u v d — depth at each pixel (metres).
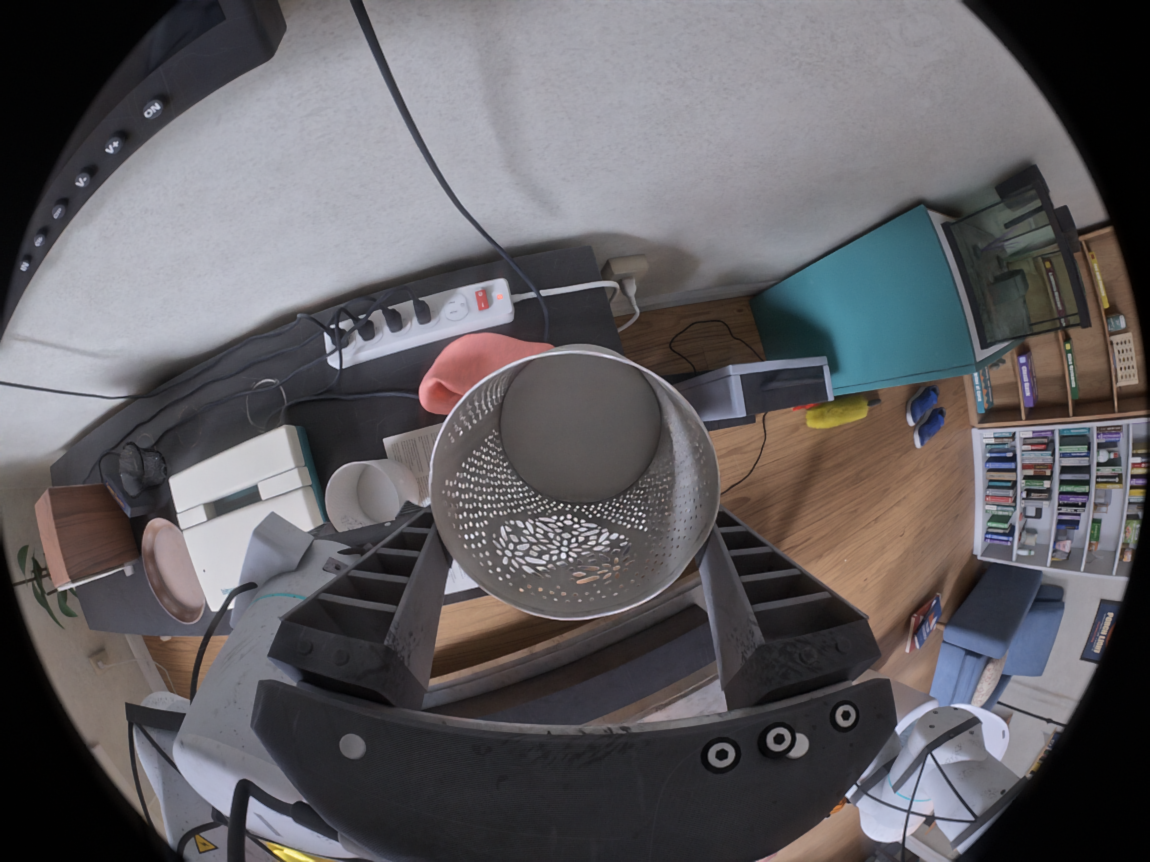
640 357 1.071
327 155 0.235
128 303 0.226
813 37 0.166
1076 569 0.540
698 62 0.223
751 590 0.097
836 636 0.073
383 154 0.266
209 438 0.414
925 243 0.486
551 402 0.199
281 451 0.386
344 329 0.420
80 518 0.227
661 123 0.315
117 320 0.231
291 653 0.069
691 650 0.801
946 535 1.334
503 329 0.494
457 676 0.825
